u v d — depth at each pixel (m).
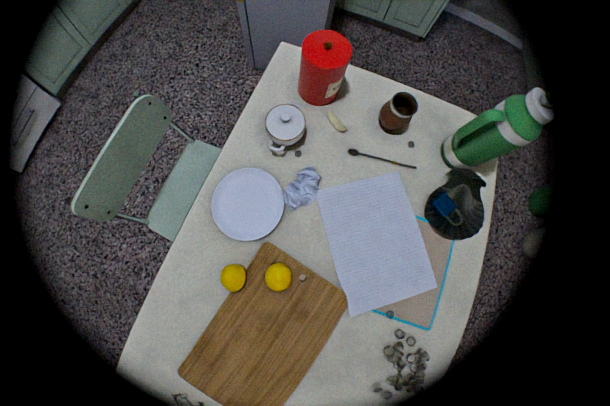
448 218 0.512
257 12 1.148
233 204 0.545
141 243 1.228
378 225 0.536
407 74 1.589
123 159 0.627
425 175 0.576
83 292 1.130
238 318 0.459
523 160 1.389
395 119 0.547
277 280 0.450
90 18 1.447
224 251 0.519
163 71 1.590
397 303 0.480
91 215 0.576
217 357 0.433
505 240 1.226
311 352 0.438
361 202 0.554
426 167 0.583
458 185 0.533
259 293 0.476
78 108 1.502
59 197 1.300
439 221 0.522
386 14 1.544
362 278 0.500
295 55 0.693
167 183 0.881
